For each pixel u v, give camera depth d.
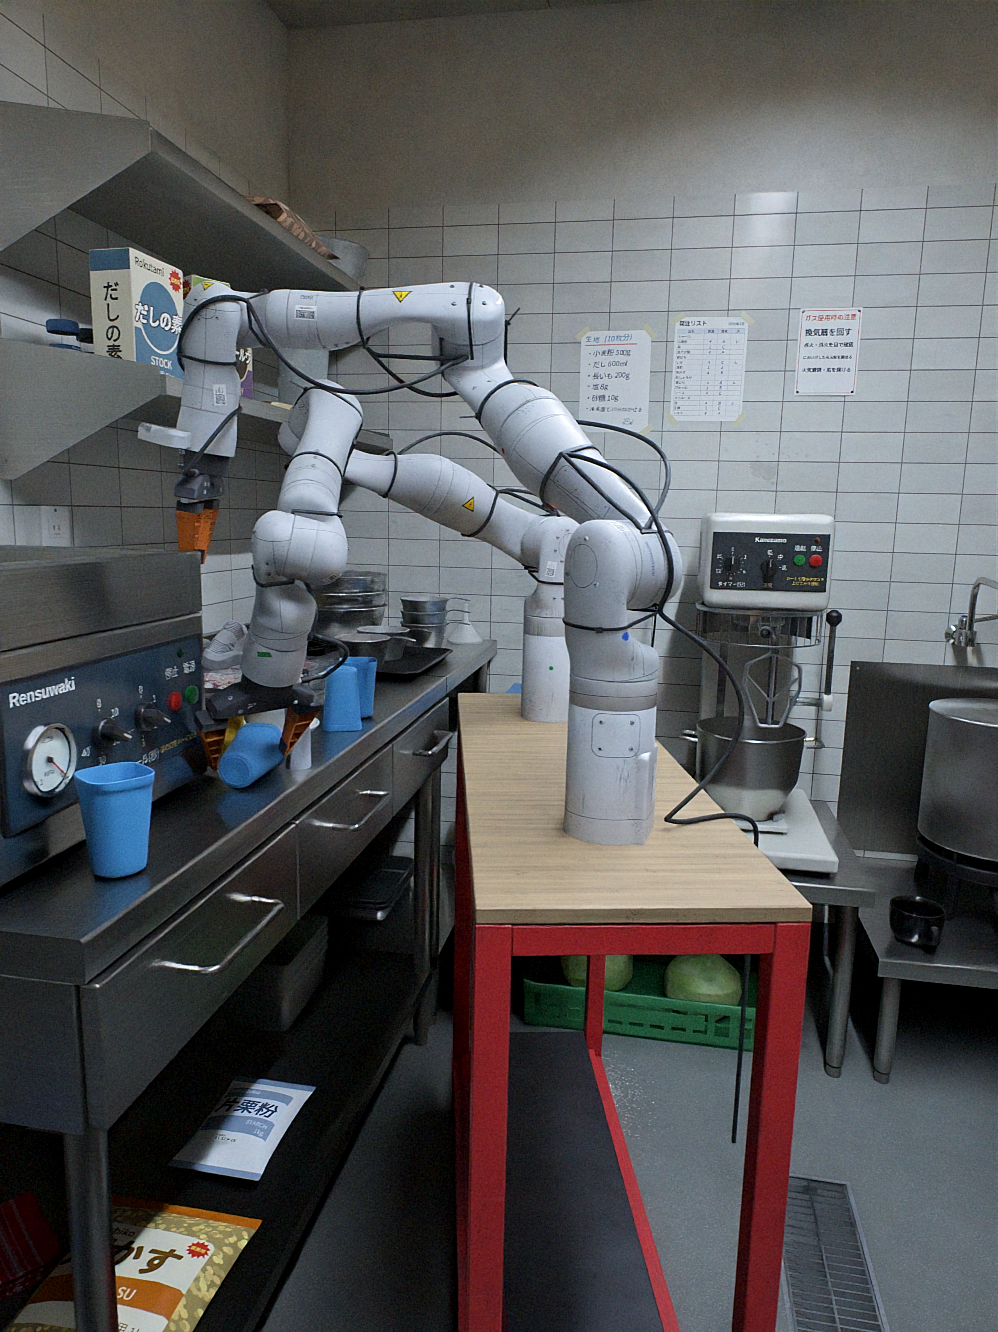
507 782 1.131
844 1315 1.390
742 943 0.793
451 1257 1.468
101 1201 0.820
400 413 2.480
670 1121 1.809
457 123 2.328
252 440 2.253
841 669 2.373
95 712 0.910
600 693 0.900
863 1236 1.529
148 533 1.858
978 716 2.019
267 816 1.077
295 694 1.127
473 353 1.107
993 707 2.107
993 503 2.239
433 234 2.385
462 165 2.343
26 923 0.765
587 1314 1.084
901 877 2.308
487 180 2.337
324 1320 1.349
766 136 2.200
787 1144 0.829
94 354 1.367
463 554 2.512
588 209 2.303
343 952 2.133
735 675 2.220
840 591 2.341
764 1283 0.853
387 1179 1.636
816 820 2.121
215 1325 1.137
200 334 1.097
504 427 1.013
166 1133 1.483
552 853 0.898
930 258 2.177
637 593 0.889
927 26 2.099
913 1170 1.687
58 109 1.315
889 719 2.368
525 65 2.275
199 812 1.051
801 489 2.318
